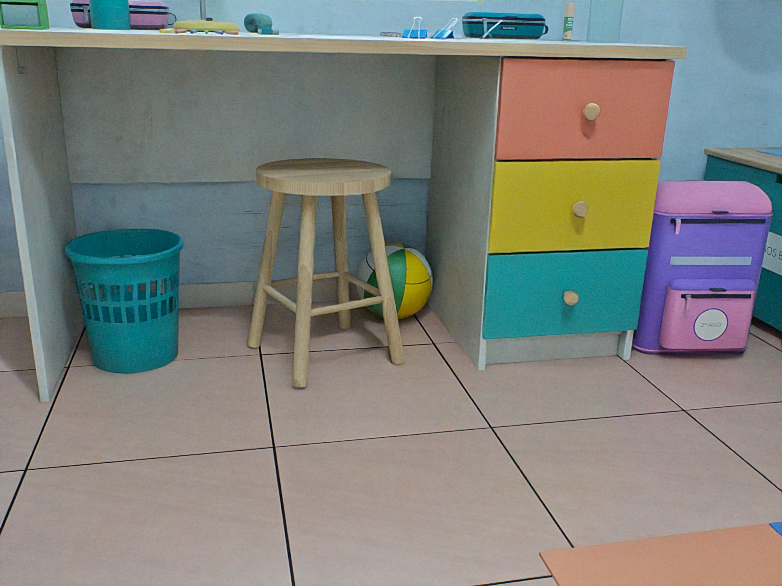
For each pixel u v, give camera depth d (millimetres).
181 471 1355
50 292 1638
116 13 1618
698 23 2177
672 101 2238
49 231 1657
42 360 1550
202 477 1339
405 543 1182
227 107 1926
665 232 1796
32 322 1520
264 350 1860
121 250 1827
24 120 1490
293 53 1918
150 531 1194
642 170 1687
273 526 1214
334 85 1966
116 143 1897
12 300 2006
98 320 1814
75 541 1167
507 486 1337
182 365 1768
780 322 1991
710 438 1516
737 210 1792
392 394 1659
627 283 1774
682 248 1810
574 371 1794
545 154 1624
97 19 1617
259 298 1819
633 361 1858
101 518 1222
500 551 1171
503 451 1447
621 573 1122
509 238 1670
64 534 1182
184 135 1926
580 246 1715
